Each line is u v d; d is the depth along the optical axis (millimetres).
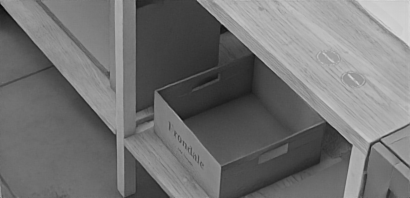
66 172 3081
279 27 2133
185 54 2924
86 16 3186
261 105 2978
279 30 2127
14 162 3101
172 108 2872
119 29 2657
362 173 1952
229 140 2876
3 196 3007
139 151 2840
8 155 3120
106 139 3181
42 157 3119
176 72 2944
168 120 2787
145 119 2942
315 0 2200
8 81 3345
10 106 3266
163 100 2775
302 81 2023
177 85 2830
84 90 3000
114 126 2903
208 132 2894
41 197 3009
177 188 2751
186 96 2874
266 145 2868
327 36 2119
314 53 2081
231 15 2155
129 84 2768
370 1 2185
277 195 2709
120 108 2822
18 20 3214
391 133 1938
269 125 2923
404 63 2070
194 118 2931
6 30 3520
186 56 2930
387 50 2096
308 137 2740
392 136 1926
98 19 3178
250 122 2928
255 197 2740
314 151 2791
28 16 3222
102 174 3081
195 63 2968
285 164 2755
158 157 2827
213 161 2641
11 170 3078
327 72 2043
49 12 3228
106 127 3217
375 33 2132
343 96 1996
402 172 1866
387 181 1908
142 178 3076
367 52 2089
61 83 3348
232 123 2923
